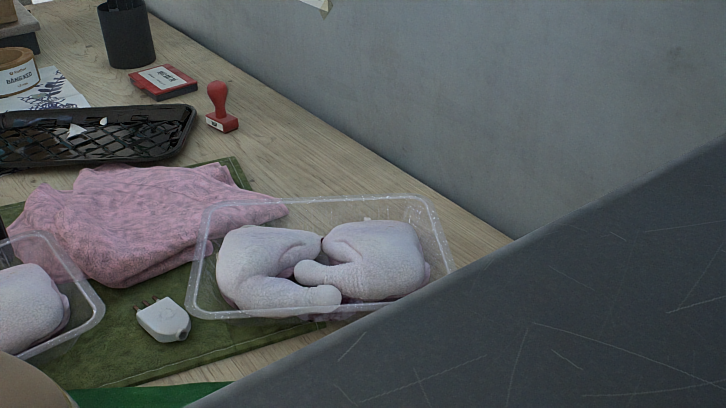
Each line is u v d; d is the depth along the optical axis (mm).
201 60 1160
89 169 797
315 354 128
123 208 699
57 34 1321
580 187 603
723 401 114
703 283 141
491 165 695
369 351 128
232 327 577
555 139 609
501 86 644
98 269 594
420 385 120
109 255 597
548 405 115
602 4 520
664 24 483
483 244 675
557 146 610
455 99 708
